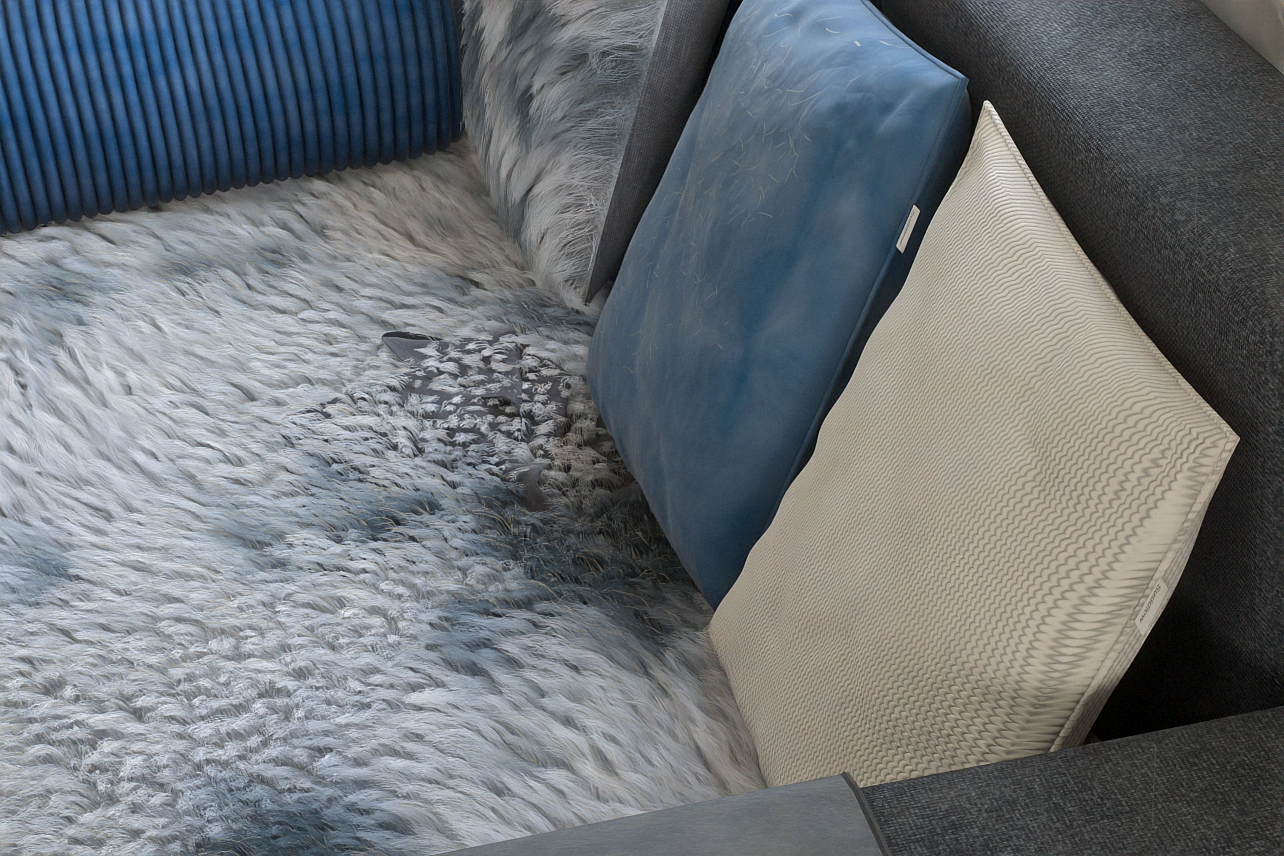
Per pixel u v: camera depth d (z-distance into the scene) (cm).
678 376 231.8
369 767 214.7
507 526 244.0
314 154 298.7
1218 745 171.6
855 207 218.1
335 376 268.1
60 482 257.3
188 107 293.2
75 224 301.2
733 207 230.5
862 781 191.3
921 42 229.9
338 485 251.1
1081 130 198.7
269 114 295.1
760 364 223.3
